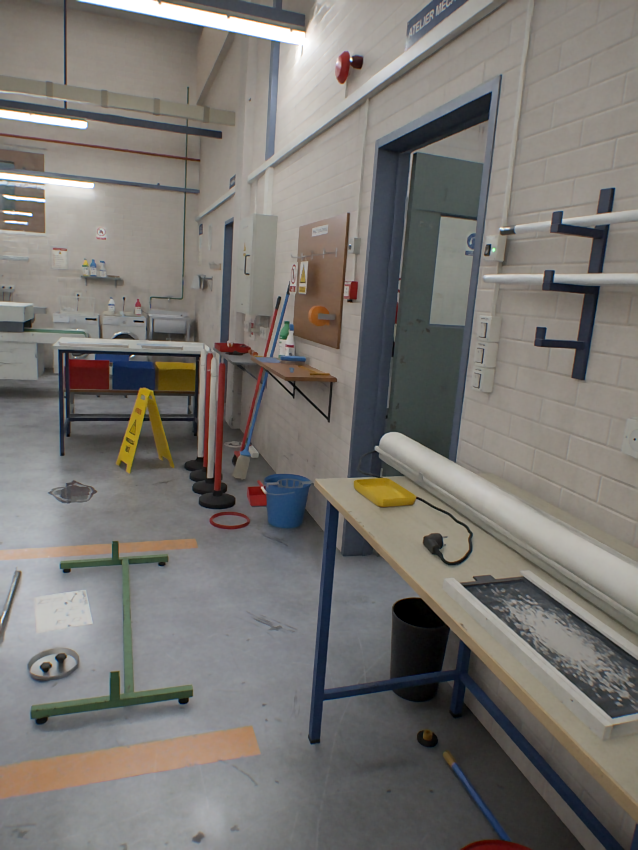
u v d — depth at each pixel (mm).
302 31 3886
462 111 2161
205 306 8290
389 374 3054
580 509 1571
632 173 1408
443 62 2231
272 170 4675
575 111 1584
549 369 1685
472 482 1478
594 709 766
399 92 2583
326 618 1764
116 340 5079
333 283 3330
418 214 2862
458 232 4743
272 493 3488
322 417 3555
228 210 6586
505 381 1878
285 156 4273
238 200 5572
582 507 1564
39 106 6375
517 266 1820
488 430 1964
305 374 3367
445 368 3102
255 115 5304
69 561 2816
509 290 1858
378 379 3034
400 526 1403
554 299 1666
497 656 907
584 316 1542
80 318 8319
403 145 2706
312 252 3459
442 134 2434
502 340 1893
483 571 1196
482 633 969
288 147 4124
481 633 969
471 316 2048
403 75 2546
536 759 1617
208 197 8050
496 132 1919
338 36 3301
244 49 5333
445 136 2506
